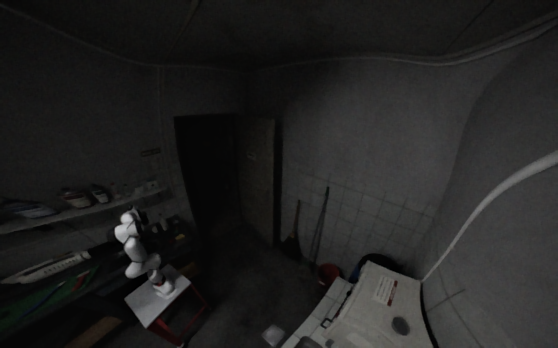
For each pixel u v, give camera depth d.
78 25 0.772
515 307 0.347
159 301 0.815
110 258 0.960
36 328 1.039
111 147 1.011
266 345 1.052
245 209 2.585
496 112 0.545
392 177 1.240
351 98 1.282
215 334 1.079
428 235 1.007
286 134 1.868
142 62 1.008
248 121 1.897
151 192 1.322
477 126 0.614
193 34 0.776
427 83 0.842
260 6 0.567
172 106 1.421
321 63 1.345
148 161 1.362
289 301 1.599
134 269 0.709
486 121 0.570
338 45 1.039
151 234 1.358
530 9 0.542
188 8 0.541
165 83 1.261
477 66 0.652
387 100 1.099
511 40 0.608
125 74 0.953
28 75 0.777
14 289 0.878
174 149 1.587
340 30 0.785
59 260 0.988
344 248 1.762
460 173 0.714
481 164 0.524
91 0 0.607
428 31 0.558
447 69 0.719
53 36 0.793
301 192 1.964
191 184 3.832
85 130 0.889
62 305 0.780
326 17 0.650
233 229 2.723
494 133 0.514
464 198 0.591
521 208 0.375
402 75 0.954
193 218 1.999
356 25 0.674
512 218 0.380
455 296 0.442
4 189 0.822
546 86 0.468
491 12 0.515
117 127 1.012
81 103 0.857
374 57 1.024
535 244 0.344
